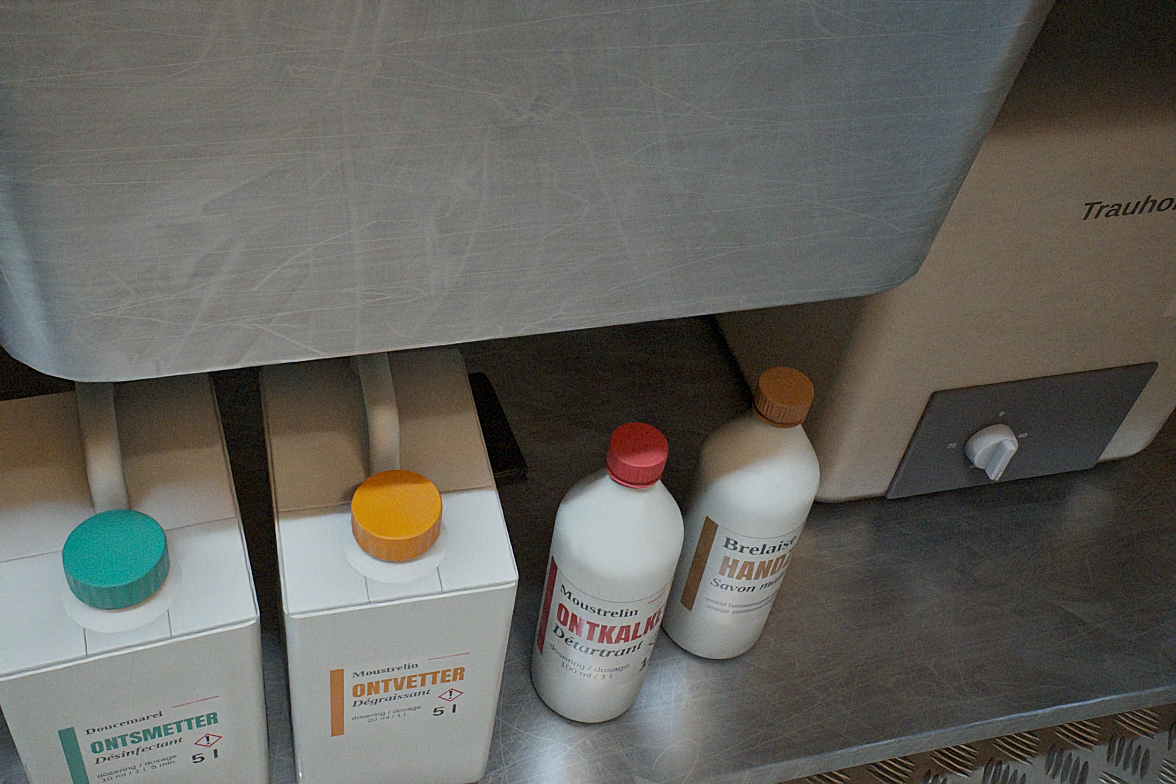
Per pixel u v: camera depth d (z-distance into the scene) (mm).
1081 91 885
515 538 1041
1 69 418
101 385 723
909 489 1085
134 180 461
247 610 693
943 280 906
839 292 617
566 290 564
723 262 578
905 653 1010
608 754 920
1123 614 1063
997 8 512
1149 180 889
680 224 552
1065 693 1003
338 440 781
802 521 883
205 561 711
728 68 496
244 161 467
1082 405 1063
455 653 762
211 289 508
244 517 1025
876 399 990
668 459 1119
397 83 459
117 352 519
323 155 474
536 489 1078
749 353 1148
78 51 419
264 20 428
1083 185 874
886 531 1092
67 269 483
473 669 782
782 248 582
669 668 974
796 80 510
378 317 544
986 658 1016
